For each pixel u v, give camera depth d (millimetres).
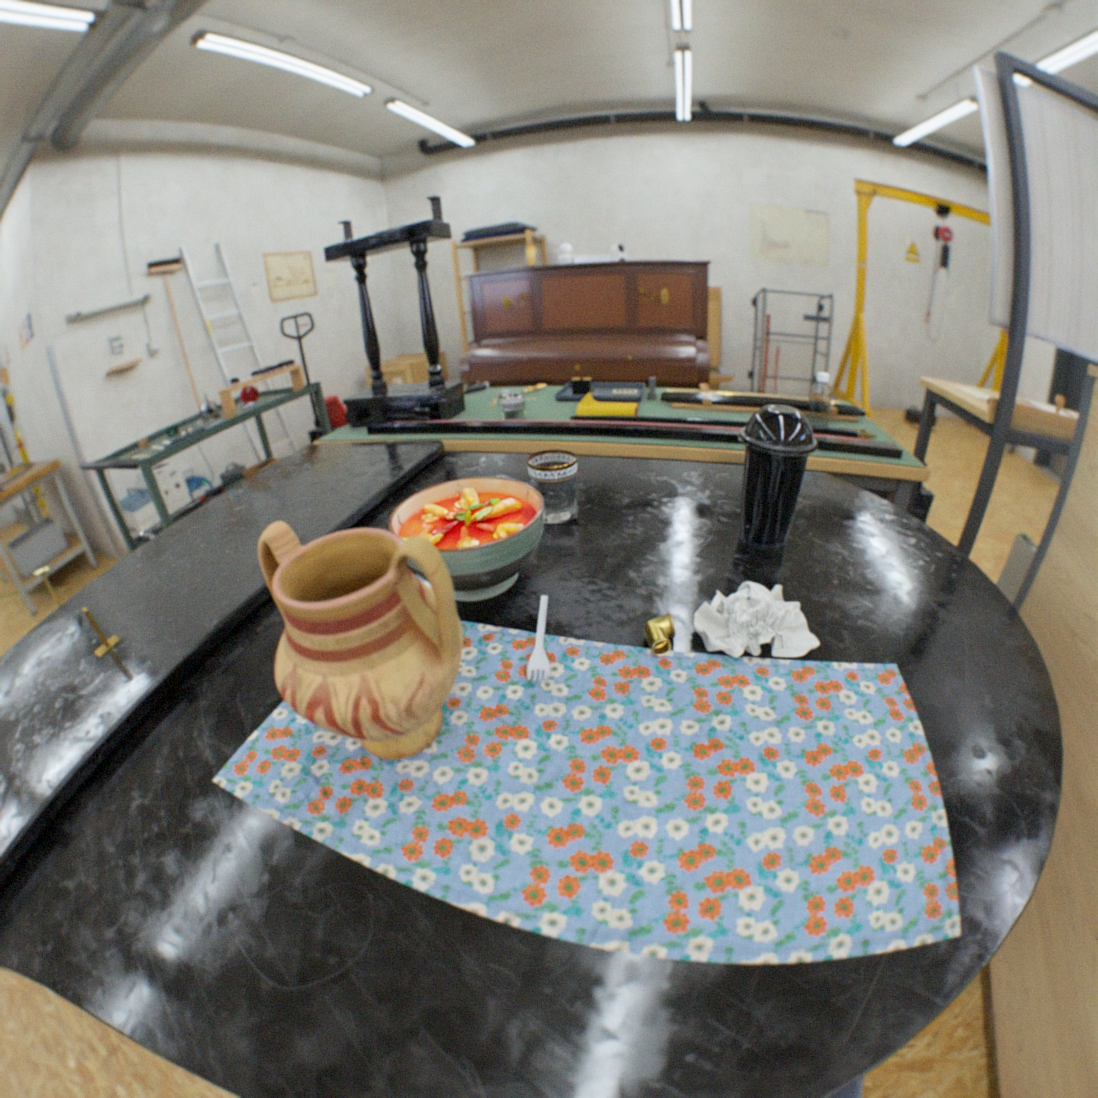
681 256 4016
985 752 253
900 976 134
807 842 246
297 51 1644
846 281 3572
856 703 342
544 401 1353
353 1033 154
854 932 176
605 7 1622
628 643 456
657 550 605
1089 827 269
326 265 3881
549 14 1718
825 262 3556
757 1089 103
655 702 384
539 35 1985
